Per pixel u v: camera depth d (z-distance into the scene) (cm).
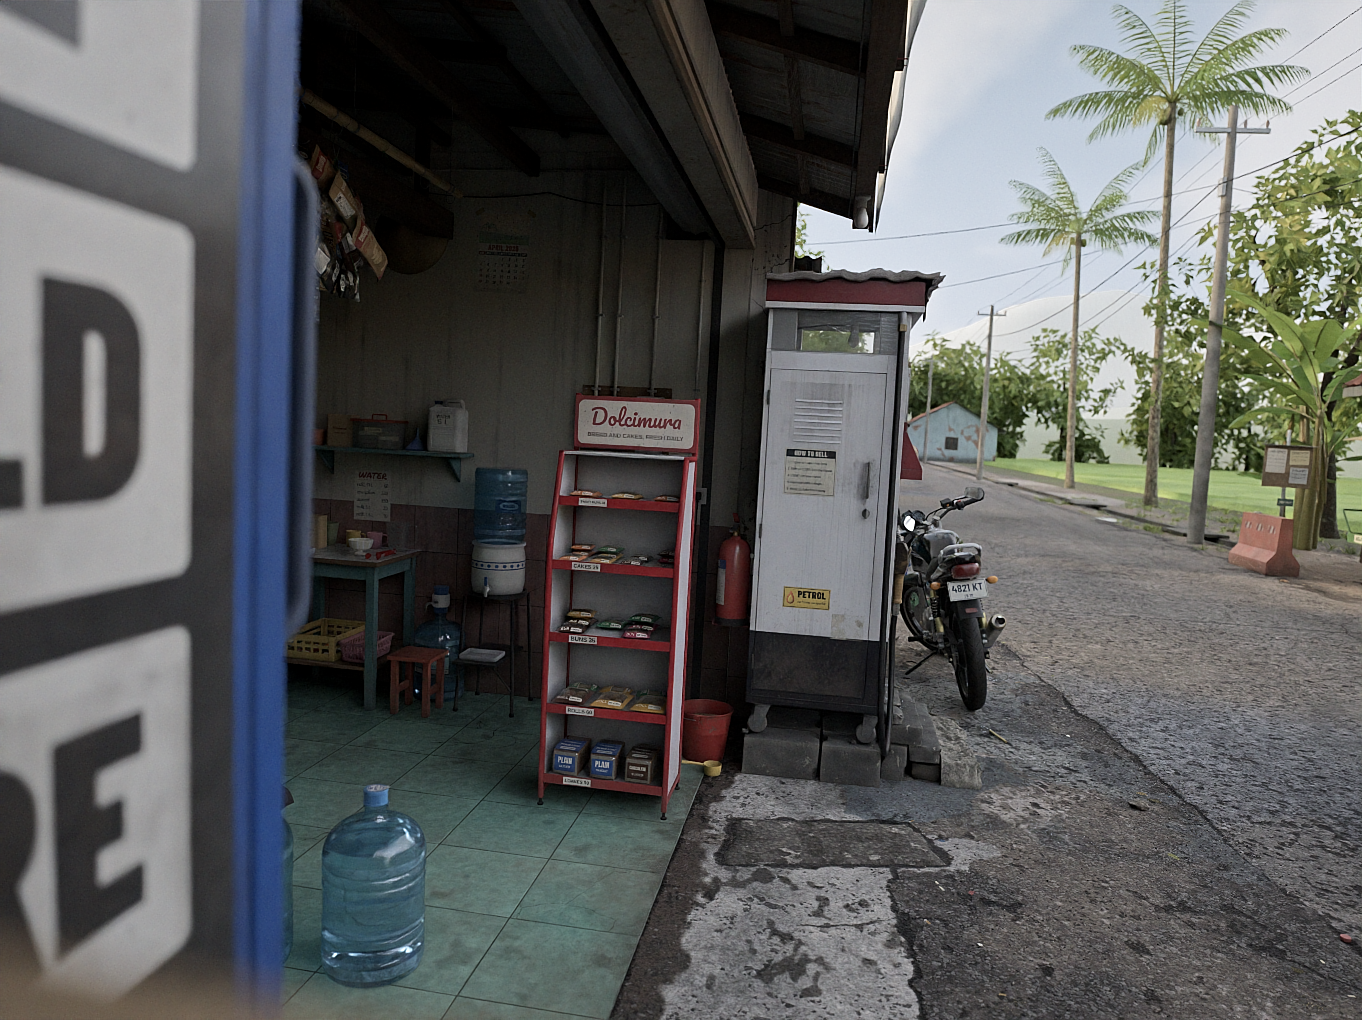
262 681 70.8
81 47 49.4
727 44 312.1
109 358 53.2
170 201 57.2
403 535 504.7
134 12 53.0
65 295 49.7
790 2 255.3
